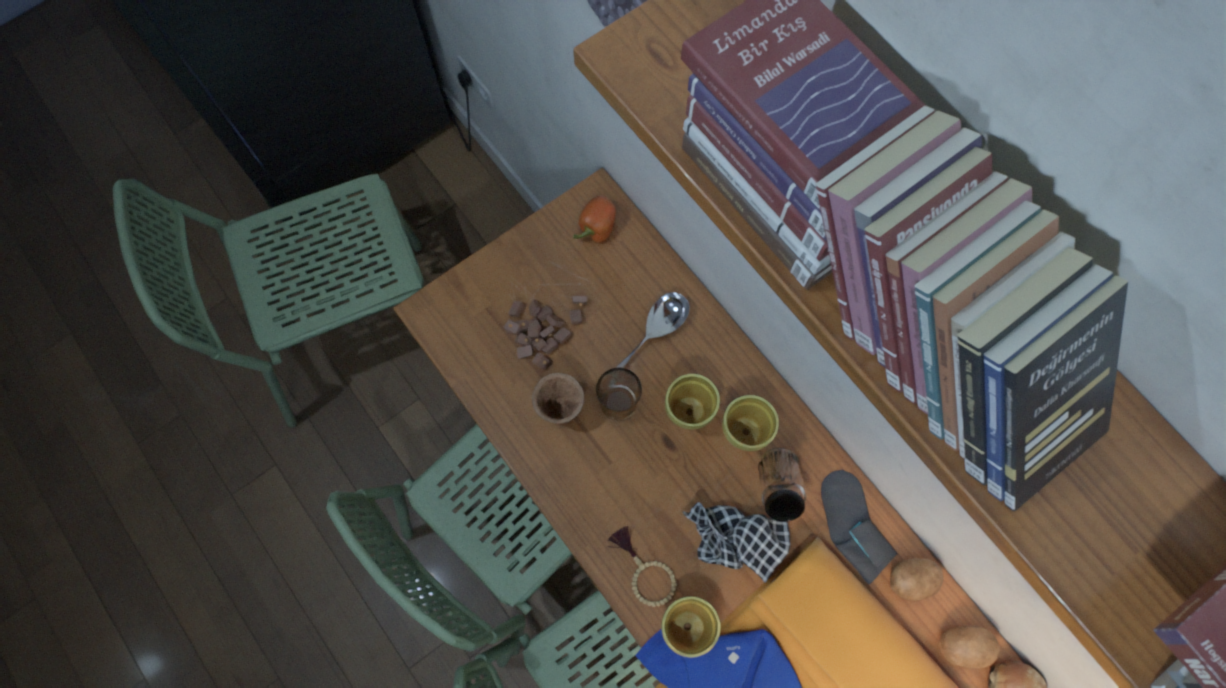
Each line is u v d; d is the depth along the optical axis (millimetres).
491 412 1771
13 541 2449
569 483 1727
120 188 1918
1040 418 788
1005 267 756
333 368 2591
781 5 874
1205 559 857
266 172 2438
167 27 1860
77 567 2426
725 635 1622
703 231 1674
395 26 2288
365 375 2584
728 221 970
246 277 2191
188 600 2397
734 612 1650
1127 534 865
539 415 1677
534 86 2005
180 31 1888
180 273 2049
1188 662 740
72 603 2397
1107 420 873
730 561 1639
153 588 2407
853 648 1589
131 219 1942
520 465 1739
